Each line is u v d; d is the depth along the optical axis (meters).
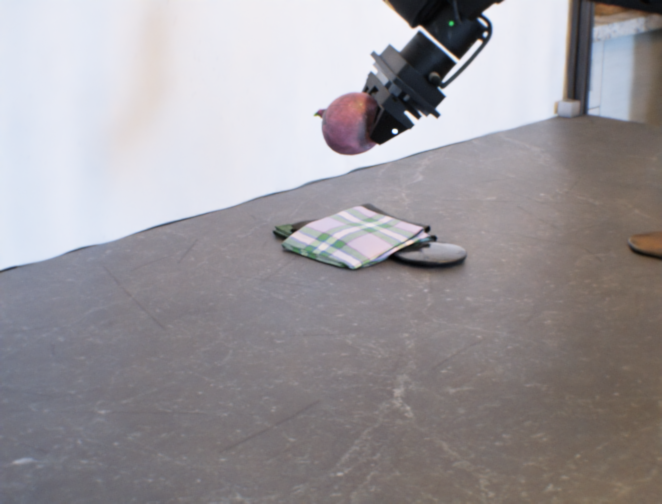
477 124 2.570
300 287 1.799
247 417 1.433
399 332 1.662
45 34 1.809
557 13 2.699
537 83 2.692
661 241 1.972
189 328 1.658
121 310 1.708
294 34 2.161
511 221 2.087
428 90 1.714
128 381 1.510
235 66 2.079
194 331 1.650
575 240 2.008
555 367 1.572
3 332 1.632
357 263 1.875
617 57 3.372
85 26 1.861
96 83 1.889
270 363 1.566
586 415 1.454
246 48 2.093
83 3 1.851
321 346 1.616
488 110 2.592
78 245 1.929
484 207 2.152
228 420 1.425
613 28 3.272
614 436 1.408
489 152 2.468
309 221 1.987
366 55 2.311
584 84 2.747
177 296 1.758
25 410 1.434
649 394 1.507
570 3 2.732
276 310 1.720
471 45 1.726
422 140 2.462
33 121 1.822
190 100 2.029
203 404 1.460
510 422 1.435
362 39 2.297
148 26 1.945
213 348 1.603
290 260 1.897
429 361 1.581
